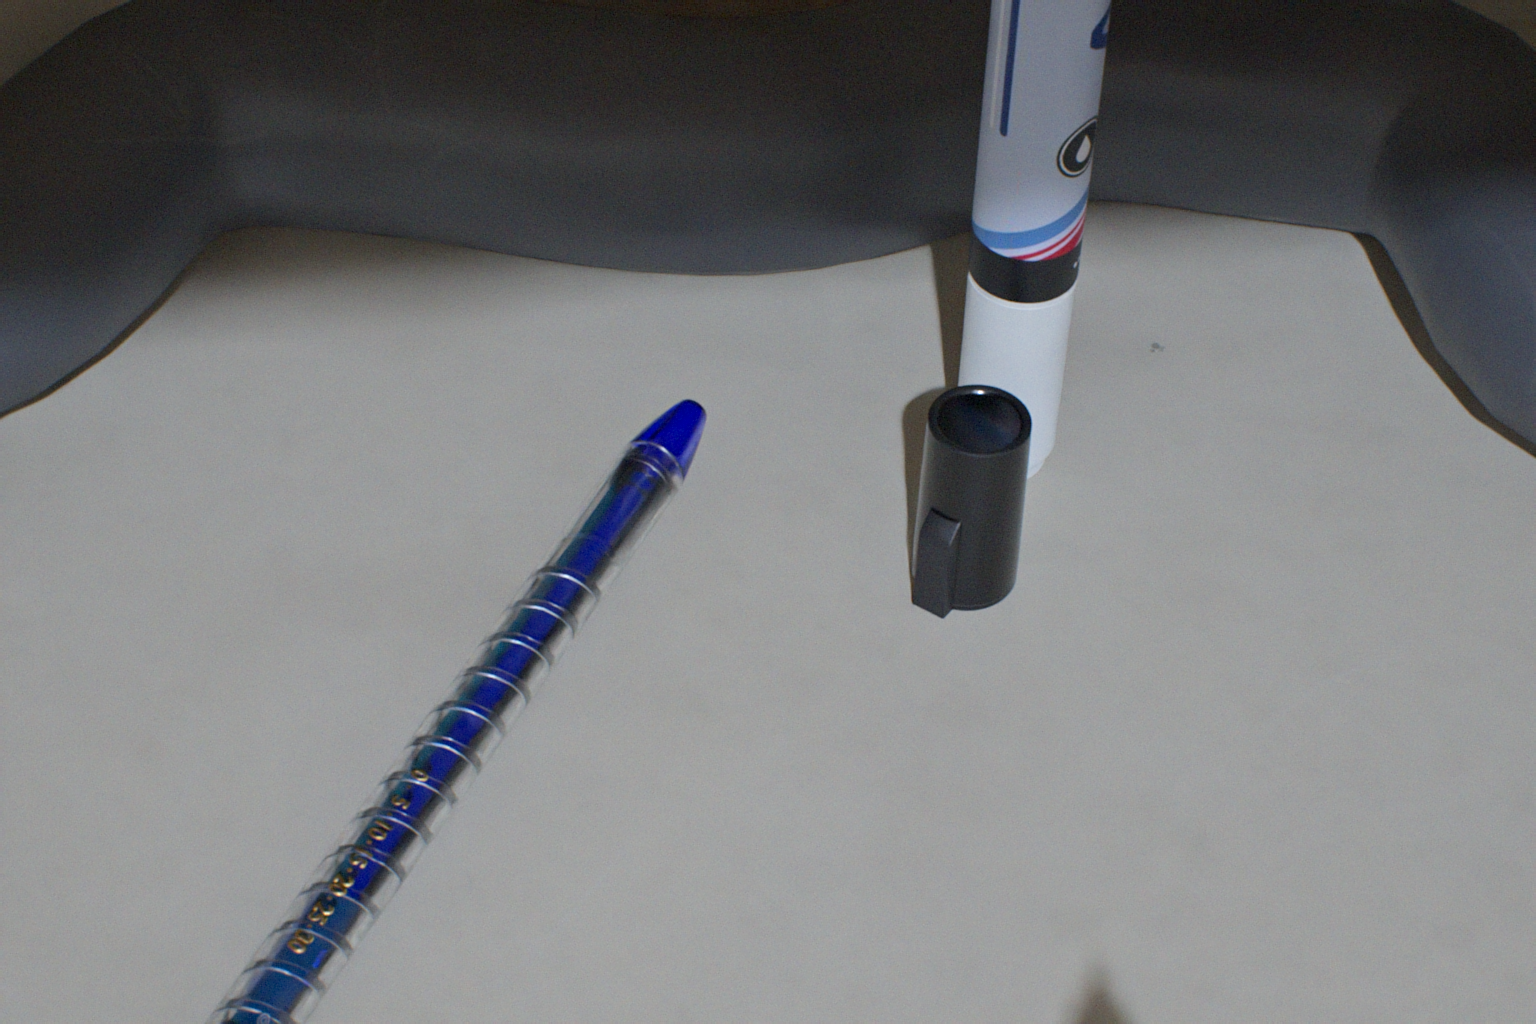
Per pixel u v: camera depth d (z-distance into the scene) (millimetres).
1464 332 455
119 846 409
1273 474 463
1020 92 406
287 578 443
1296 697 433
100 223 447
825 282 489
